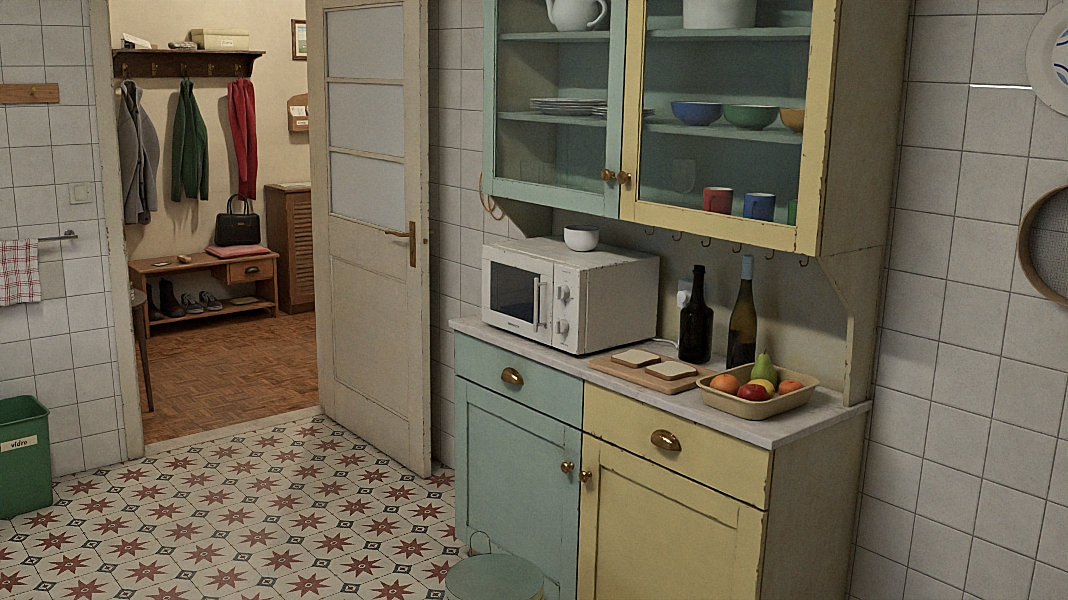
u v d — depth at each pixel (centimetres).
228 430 423.5
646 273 270.2
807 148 200.9
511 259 275.1
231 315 619.8
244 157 600.9
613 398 244.2
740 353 242.6
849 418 227.1
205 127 577.5
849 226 209.7
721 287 261.8
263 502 355.1
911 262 218.4
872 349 227.9
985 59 198.0
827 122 196.5
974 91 200.9
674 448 227.4
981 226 204.1
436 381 389.6
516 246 282.9
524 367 272.1
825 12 192.6
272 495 361.2
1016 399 203.1
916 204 215.4
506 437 285.4
